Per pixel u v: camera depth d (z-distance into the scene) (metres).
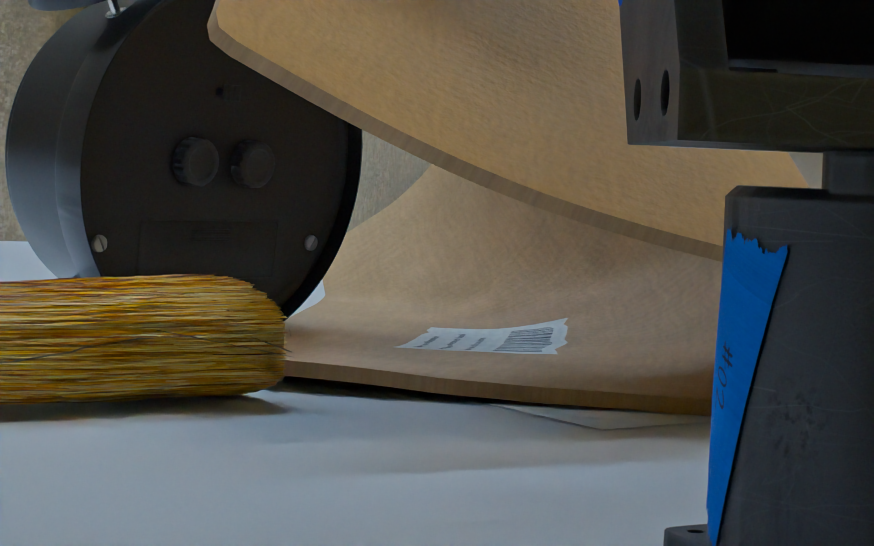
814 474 0.192
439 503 0.290
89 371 0.367
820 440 0.191
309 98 0.358
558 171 0.379
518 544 0.259
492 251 0.655
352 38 0.385
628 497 0.301
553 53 0.439
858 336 0.188
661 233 0.371
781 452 0.196
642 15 0.219
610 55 0.454
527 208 0.638
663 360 0.477
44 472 0.300
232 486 0.297
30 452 0.320
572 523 0.277
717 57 0.193
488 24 0.436
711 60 0.193
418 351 0.498
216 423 0.370
